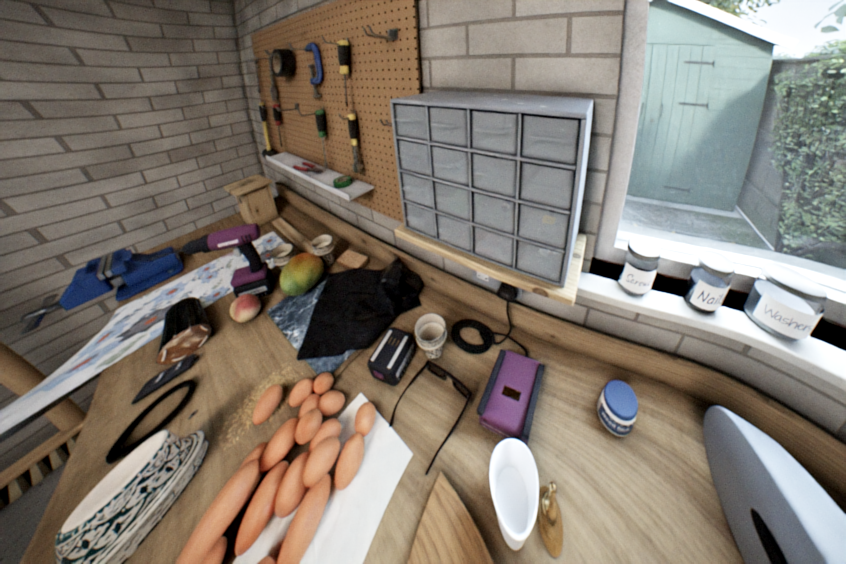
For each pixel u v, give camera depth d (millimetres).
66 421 890
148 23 923
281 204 1250
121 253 677
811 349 324
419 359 551
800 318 314
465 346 584
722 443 306
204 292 666
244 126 1363
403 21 587
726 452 301
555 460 360
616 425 377
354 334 572
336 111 816
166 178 1028
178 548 326
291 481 321
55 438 892
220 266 780
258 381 462
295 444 378
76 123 819
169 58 997
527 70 492
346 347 543
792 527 243
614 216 529
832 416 355
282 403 429
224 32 1196
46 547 354
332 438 356
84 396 937
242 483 316
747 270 418
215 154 1227
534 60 480
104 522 314
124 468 328
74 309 875
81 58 814
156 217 1002
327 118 856
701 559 305
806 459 362
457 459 365
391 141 707
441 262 765
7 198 768
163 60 979
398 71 631
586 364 523
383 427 405
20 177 774
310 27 792
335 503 328
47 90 781
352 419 413
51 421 875
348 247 958
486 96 476
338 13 701
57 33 785
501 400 421
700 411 409
